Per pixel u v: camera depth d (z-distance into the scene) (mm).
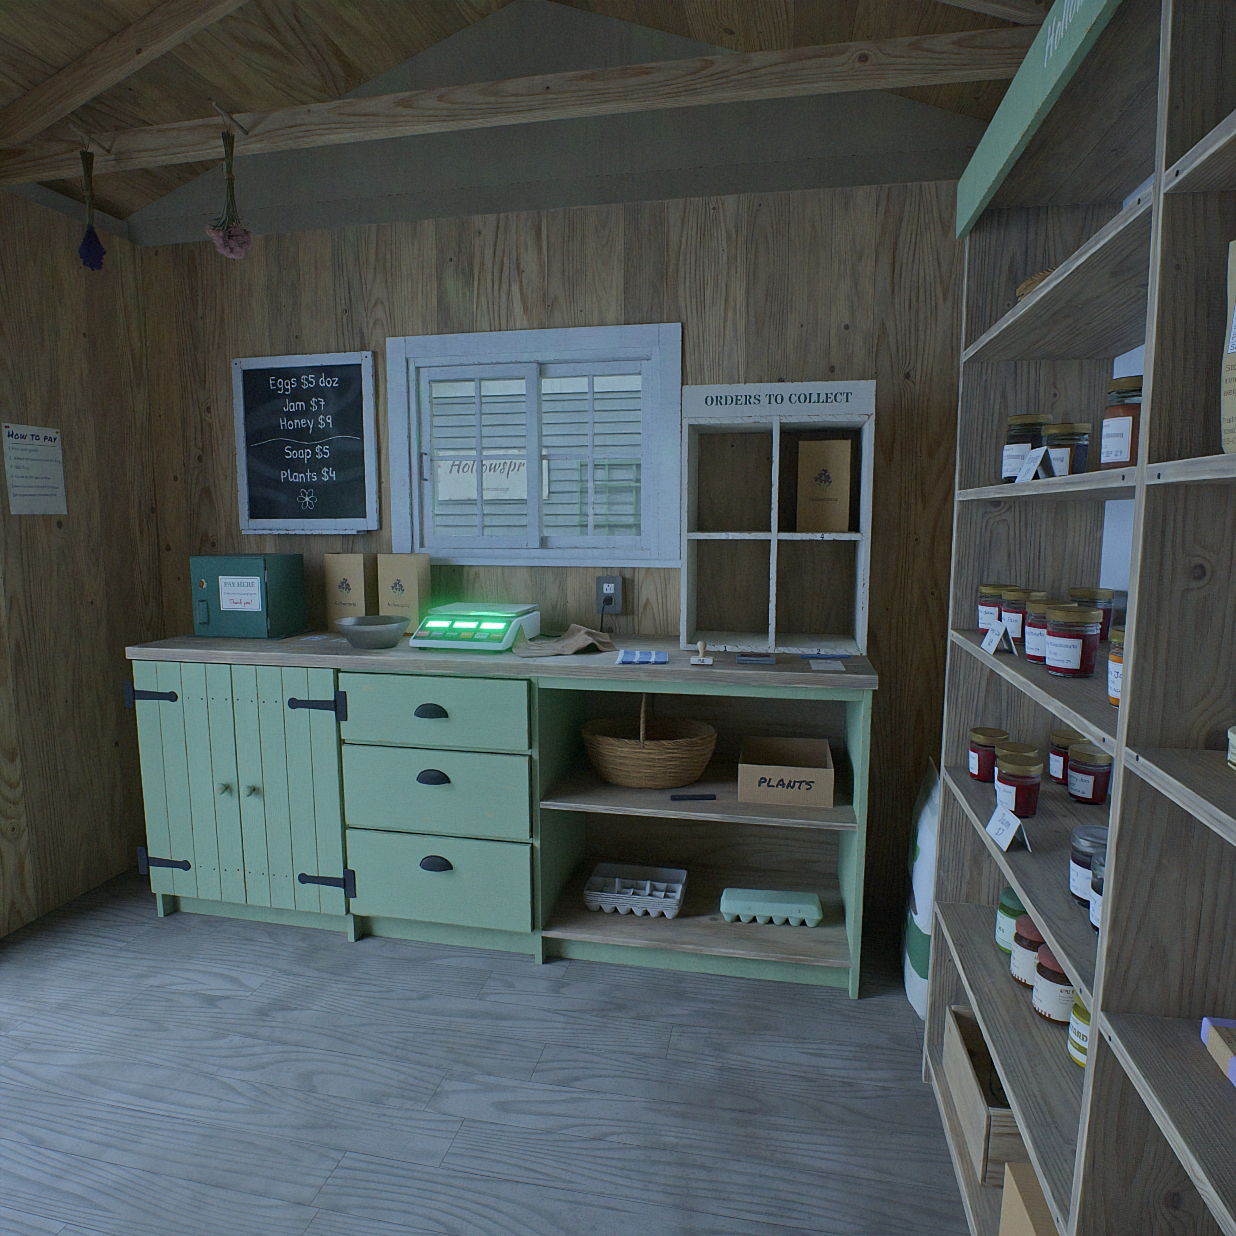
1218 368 766
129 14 2088
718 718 2684
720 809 2197
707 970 2273
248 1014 2074
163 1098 1761
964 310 1610
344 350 2808
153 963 2307
